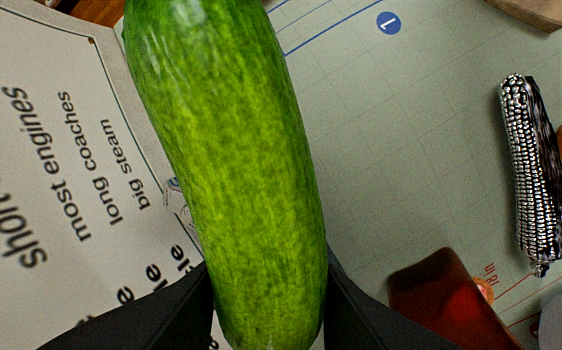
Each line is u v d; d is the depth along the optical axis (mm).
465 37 237
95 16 1270
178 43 54
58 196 167
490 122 248
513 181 251
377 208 294
